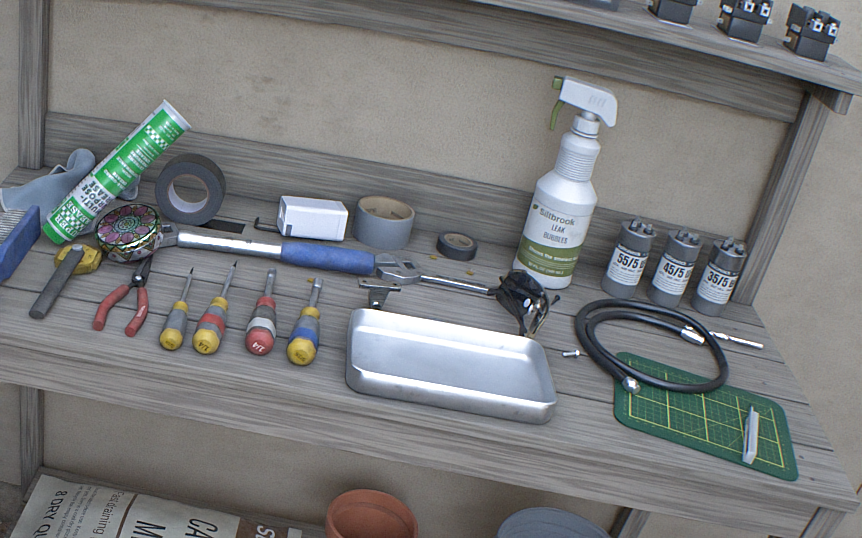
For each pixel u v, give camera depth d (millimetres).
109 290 1154
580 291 1234
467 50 1219
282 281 1197
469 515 1678
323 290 1184
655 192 1248
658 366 1079
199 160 1267
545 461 985
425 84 1264
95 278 1177
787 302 1270
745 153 1171
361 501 1593
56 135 1429
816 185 1158
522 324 1070
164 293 1155
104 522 1560
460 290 1209
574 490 996
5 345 1095
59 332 1070
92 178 1195
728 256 1149
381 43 1249
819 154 1132
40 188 1321
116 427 1782
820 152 1130
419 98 1279
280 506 1787
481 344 1077
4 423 1854
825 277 1227
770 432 975
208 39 1315
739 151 1172
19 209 1323
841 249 1195
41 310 1084
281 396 1016
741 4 986
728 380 1068
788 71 940
